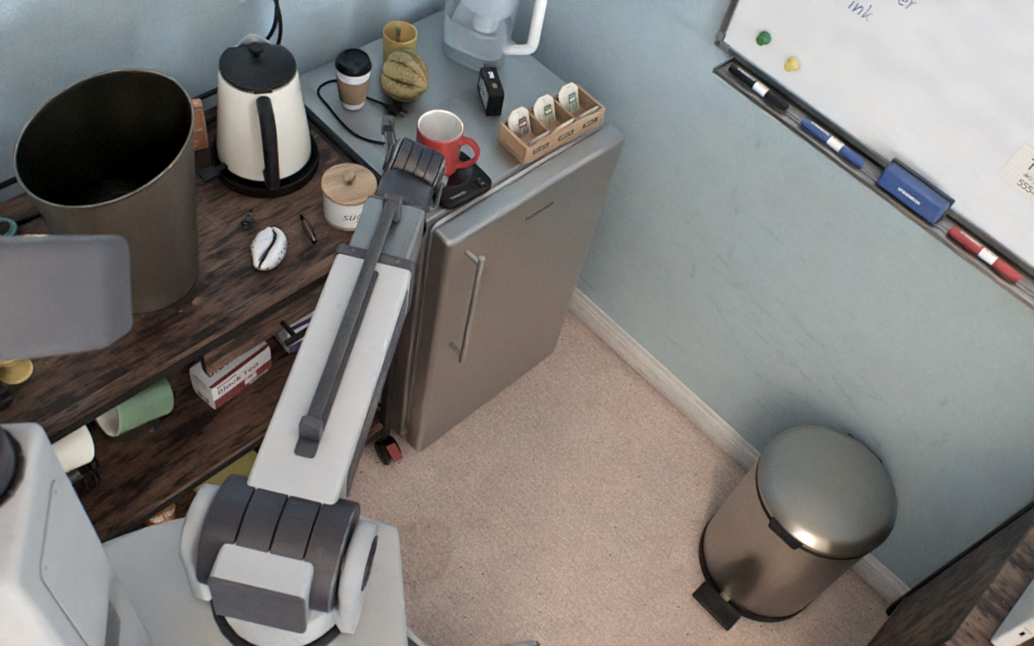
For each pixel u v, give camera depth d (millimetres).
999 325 1704
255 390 1854
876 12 1558
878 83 1620
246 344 1544
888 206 1748
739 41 1786
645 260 2340
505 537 2252
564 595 2192
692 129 2006
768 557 2005
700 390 2444
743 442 2413
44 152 1315
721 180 2019
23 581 559
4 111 1484
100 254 478
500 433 2412
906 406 1962
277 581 906
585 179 1894
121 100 1379
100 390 1381
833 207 1840
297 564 918
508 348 2244
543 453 2397
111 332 488
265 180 1571
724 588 2199
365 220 1201
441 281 1757
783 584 2046
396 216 1199
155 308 1463
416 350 2023
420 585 2155
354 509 962
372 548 959
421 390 2081
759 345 2194
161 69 1649
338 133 1776
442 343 1936
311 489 966
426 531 2232
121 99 1378
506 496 2314
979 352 1765
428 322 1883
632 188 2240
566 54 2172
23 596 564
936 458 1974
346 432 1011
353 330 1086
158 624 1035
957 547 2060
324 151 1718
